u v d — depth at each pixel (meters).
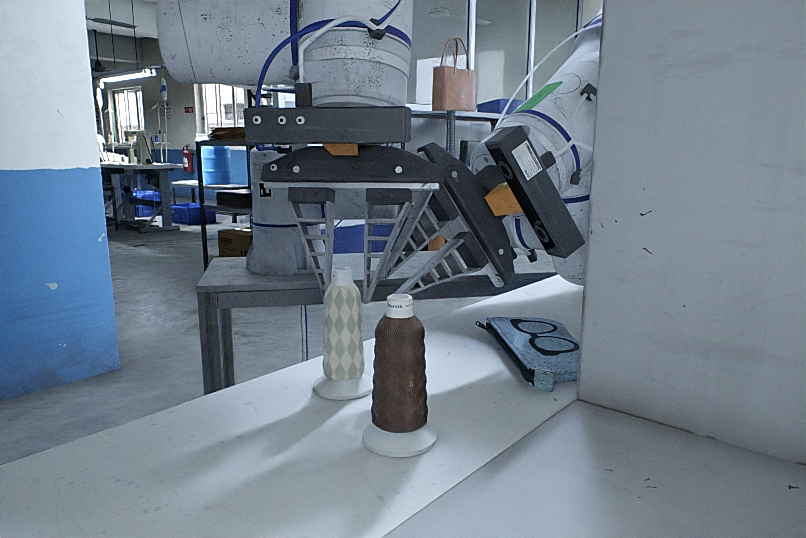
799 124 0.331
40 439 2.024
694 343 0.386
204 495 0.369
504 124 0.606
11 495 0.369
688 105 0.366
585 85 0.616
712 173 0.363
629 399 0.420
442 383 0.545
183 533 0.333
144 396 2.374
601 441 0.384
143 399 2.345
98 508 0.356
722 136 0.357
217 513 0.351
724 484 0.336
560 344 0.582
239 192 4.154
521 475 0.344
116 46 11.555
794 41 0.327
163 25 0.591
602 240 0.415
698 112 0.363
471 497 0.323
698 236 0.374
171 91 11.421
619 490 0.330
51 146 2.334
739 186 0.355
